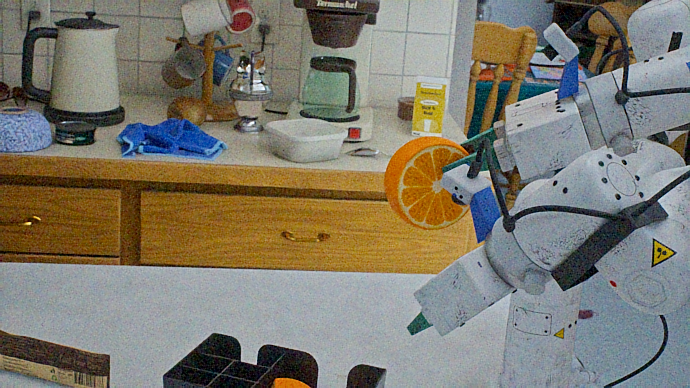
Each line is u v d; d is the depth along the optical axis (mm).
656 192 1013
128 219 2300
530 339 1524
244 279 1943
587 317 4017
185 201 2276
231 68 2718
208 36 2604
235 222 2296
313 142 2288
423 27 2818
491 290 1030
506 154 1133
